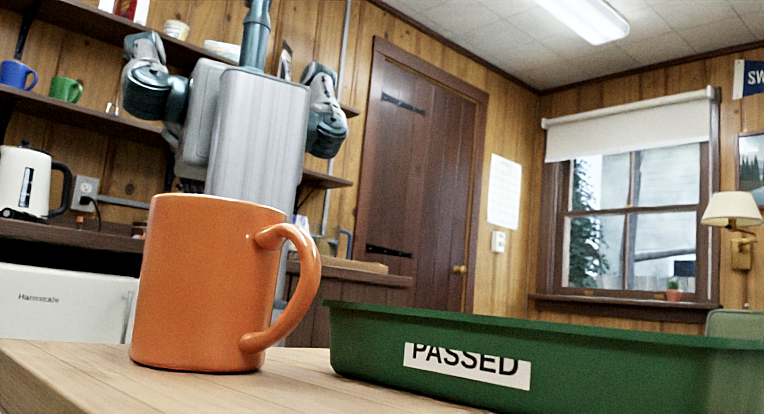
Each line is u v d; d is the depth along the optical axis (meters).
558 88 3.723
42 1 1.726
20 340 0.369
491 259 3.424
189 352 0.306
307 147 1.423
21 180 1.523
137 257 1.632
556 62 3.397
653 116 3.222
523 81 3.706
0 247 1.736
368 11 2.860
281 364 0.383
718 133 2.970
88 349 0.366
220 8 2.321
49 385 0.235
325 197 2.607
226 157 1.132
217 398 0.242
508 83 3.636
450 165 3.225
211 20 2.292
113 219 2.004
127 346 0.407
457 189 3.255
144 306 0.317
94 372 0.278
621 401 0.230
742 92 2.926
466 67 3.364
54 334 1.369
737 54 2.976
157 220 0.324
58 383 0.238
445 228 3.168
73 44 1.945
